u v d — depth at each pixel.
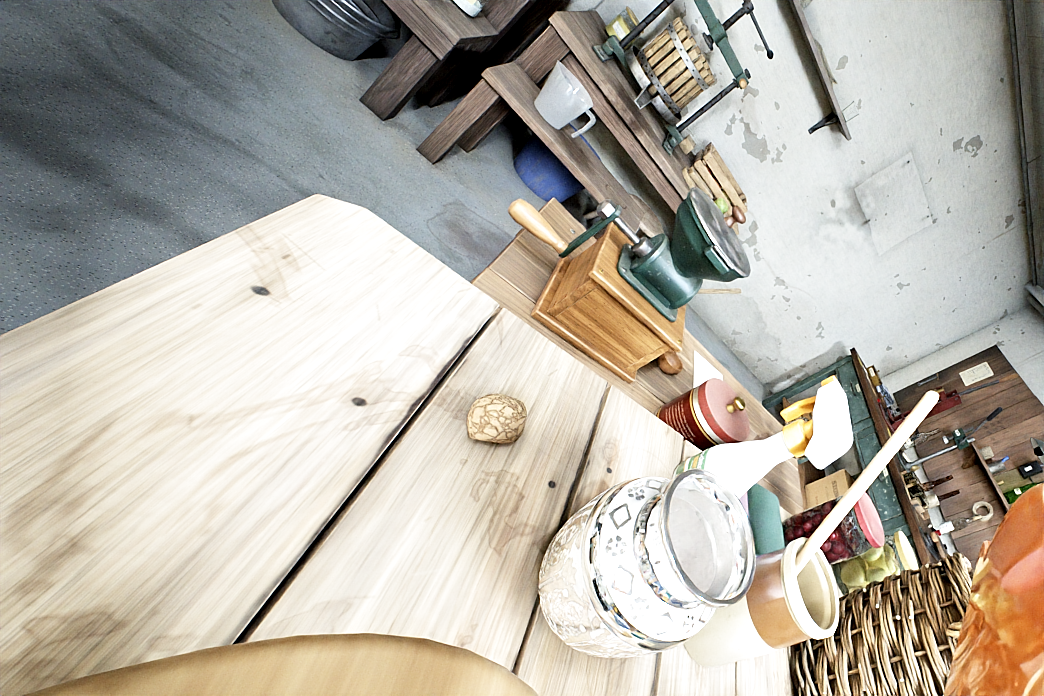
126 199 0.699
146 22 0.822
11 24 0.669
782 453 0.359
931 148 2.135
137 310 0.153
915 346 3.166
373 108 1.180
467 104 1.203
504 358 0.285
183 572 0.138
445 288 0.268
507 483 0.249
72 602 0.120
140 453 0.140
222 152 0.842
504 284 0.412
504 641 0.213
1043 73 1.850
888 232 2.445
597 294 0.426
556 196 1.731
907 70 1.873
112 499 0.132
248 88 0.932
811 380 2.880
